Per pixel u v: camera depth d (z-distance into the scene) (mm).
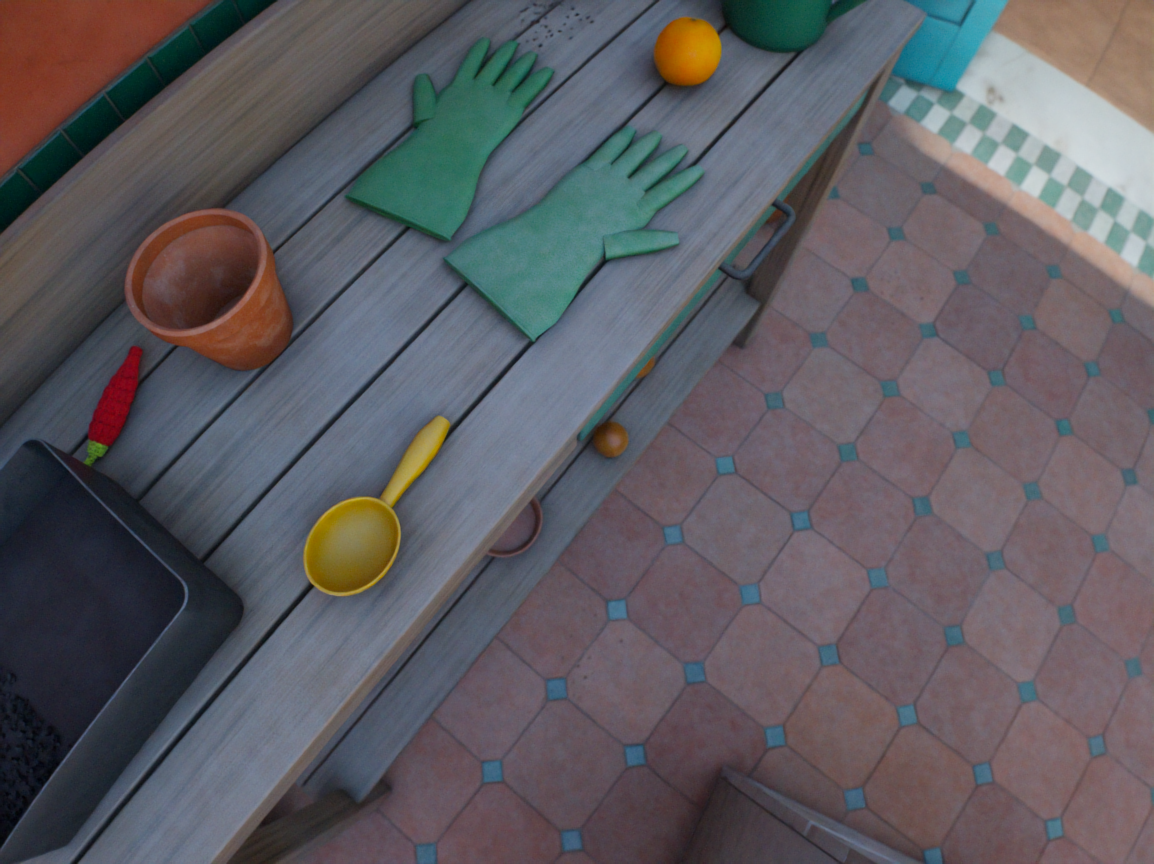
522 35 728
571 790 1251
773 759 1266
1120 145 1777
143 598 480
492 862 1209
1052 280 1617
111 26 504
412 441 550
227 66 562
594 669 1324
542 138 678
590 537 1410
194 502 554
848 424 1490
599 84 702
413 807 1241
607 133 680
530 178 661
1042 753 1256
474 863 1208
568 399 583
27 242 505
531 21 737
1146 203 1707
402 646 624
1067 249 1650
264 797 480
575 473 1248
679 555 1397
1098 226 1676
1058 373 1531
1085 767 1245
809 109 692
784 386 1523
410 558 539
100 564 488
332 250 635
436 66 713
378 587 531
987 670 1313
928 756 1261
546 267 611
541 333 596
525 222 629
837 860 682
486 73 692
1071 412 1501
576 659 1330
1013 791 1234
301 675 509
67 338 594
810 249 1642
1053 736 1266
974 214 1682
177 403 584
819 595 1368
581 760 1269
